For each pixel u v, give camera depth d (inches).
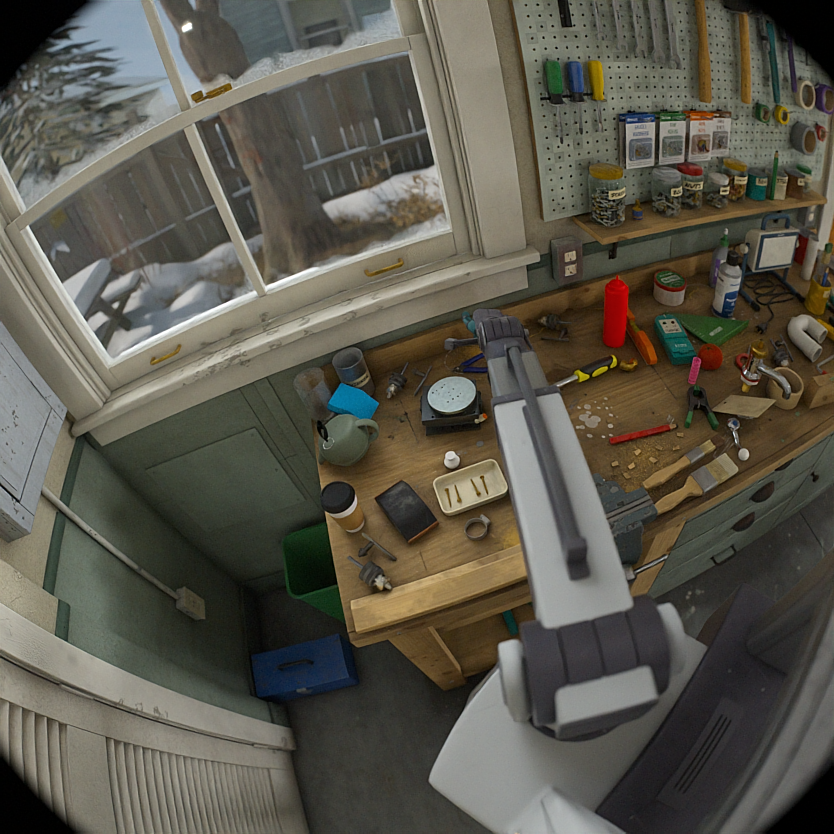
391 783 49.14
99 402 39.44
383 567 33.10
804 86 29.79
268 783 43.75
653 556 40.70
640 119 31.48
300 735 55.46
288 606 70.01
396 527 34.33
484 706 20.21
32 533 29.59
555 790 15.89
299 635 66.36
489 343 30.25
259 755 45.62
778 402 33.28
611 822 14.31
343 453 37.02
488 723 19.57
